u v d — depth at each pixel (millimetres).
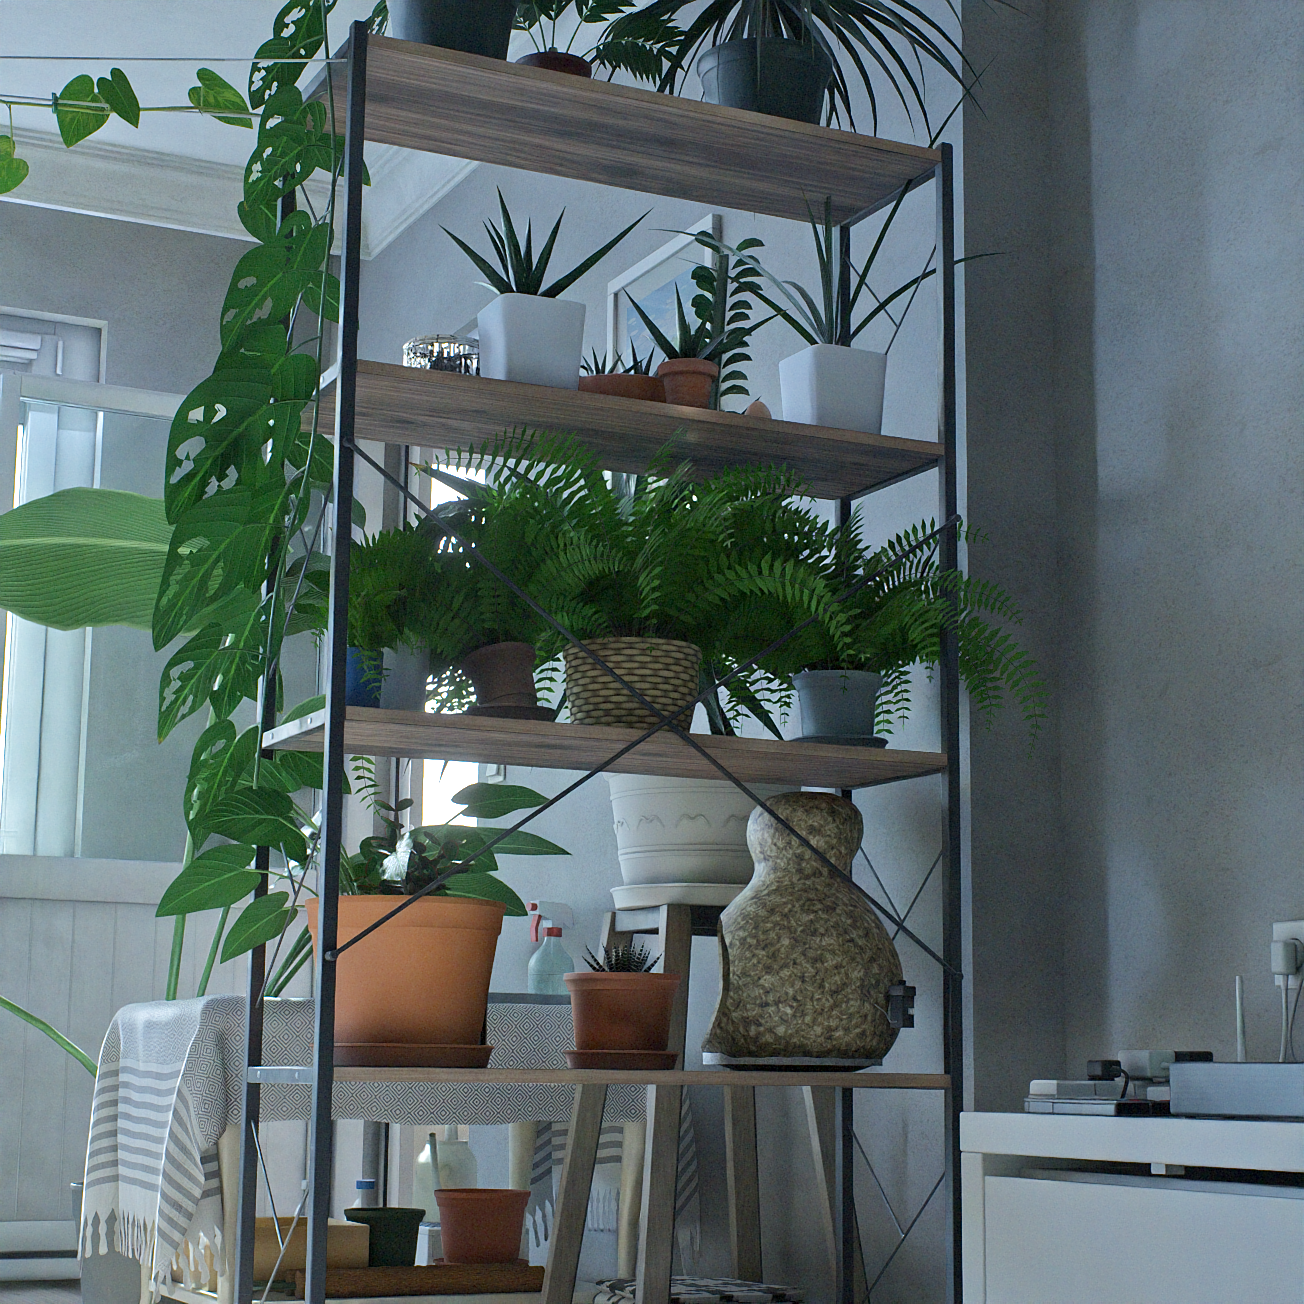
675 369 3252
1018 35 3754
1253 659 3208
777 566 3200
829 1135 3597
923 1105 3545
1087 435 3591
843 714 3339
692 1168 3976
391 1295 3800
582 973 3180
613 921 3755
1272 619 3181
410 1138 6107
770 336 4191
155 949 5784
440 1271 3836
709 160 3471
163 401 5984
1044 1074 3487
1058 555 3632
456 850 3051
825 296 3454
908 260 3791
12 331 6139
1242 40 3341
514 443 3353
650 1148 3468
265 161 3131
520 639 3189
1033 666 3587
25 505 3675
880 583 3438
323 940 2889
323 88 3223
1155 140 3502
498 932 3078
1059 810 3568
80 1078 5656
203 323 6340
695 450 3379
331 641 2953
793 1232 3855
